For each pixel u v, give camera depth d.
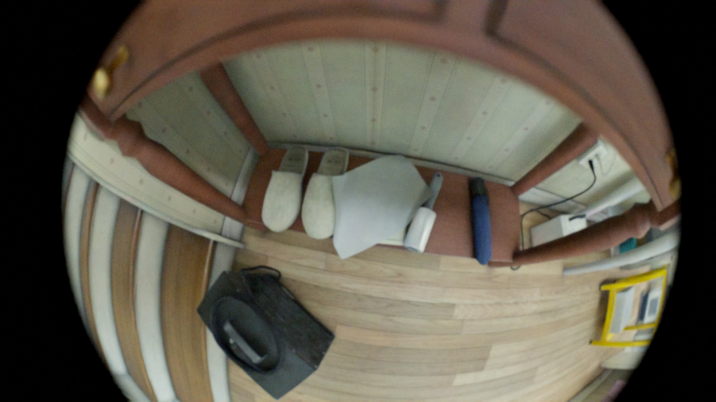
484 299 0.641
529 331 0.582
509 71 0.055
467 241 0.537
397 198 0.571
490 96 0.358
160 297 0.427
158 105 0.230
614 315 0.381
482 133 0.481
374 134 0.588
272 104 0.496
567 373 0.447
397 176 0.590
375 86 0.413
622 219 0.144
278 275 0.666
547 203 0.710
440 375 0.553
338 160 0.588
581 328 0.537
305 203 0.512
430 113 0.464
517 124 0.404
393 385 0.545
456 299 0.645
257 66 0.358
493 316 0.618
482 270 0.674
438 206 0.567
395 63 0.343
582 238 0.251
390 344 0.599
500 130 0.447
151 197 0.276
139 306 0.296
